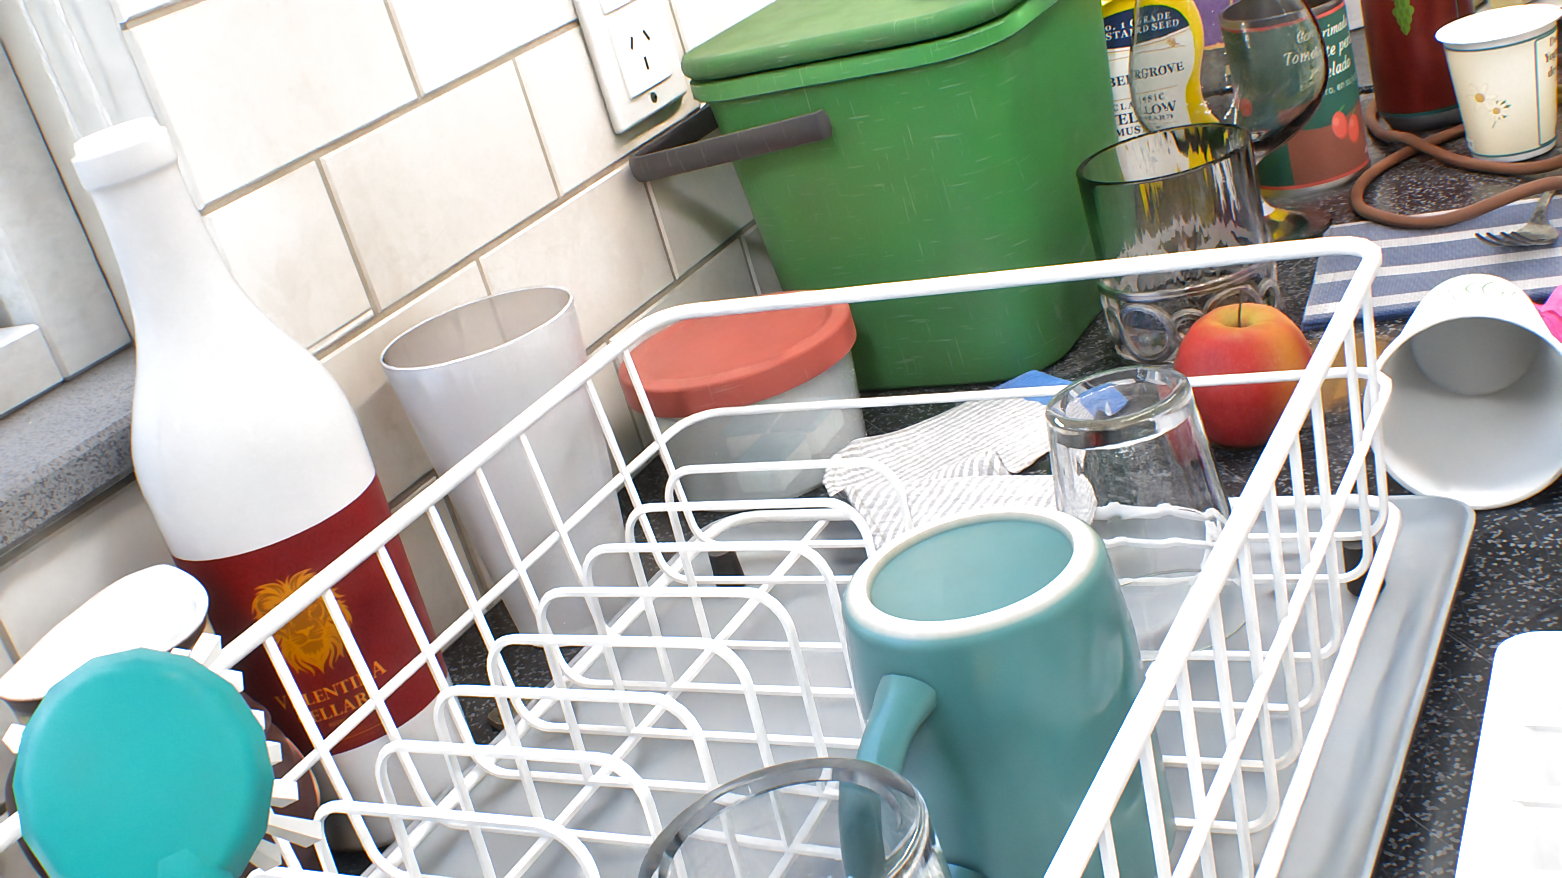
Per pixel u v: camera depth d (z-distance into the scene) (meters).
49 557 0.648
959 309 0.921
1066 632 0.461
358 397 0.785
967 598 0.477
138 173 0.602
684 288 1.009
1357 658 0.608
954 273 0.911
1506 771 0.487
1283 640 0.492
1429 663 0.571
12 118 0.728
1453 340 0.762
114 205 0.606
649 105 0.974
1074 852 0.352
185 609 0.621
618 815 0.650
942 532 0.518
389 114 0.812
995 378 0.934
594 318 0.935
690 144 0.922
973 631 0.458
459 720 0.651
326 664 0.647
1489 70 0.997
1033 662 0.459
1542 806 0.473
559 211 0.914
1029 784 0.469
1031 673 0.459
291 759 0.622
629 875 0.613
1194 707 0.567
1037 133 0.900
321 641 0.644
